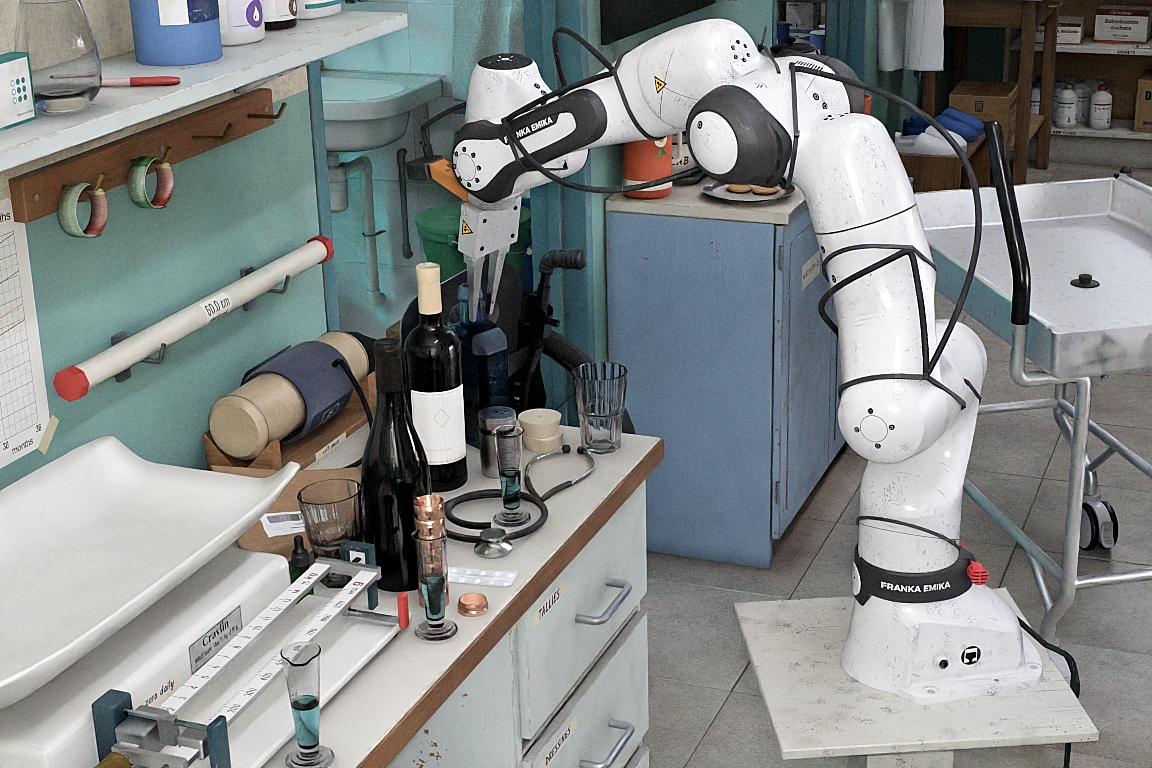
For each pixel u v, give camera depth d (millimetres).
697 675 3510
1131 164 7202
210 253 2429
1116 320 3286
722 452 3877
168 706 1745
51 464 2051
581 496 2352
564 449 2481
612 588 2459
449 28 4951
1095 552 3971
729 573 3920
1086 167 7224
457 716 2252
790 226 3702
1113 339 3012
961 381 1915
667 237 3756
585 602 2365
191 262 2389
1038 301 3401
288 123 2579
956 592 1983
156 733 1698
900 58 6018
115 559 1952
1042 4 6527
